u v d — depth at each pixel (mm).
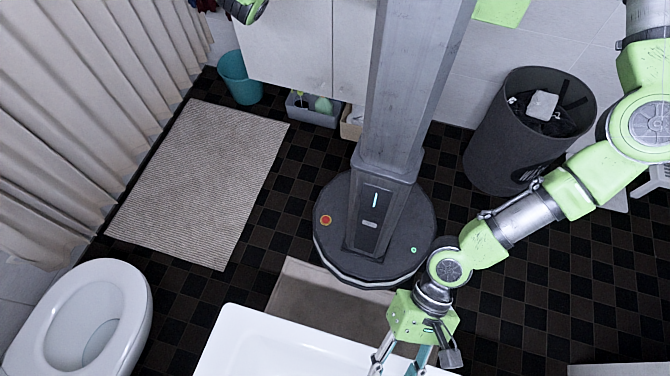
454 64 1703
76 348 1256
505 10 548
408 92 615
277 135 1995
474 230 521
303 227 1754
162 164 1890
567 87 1566
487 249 516
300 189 1849
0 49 1009
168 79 1701
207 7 1570
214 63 2195
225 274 1639
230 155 1927
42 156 1216
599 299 1632
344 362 726
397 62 568
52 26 1105
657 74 426
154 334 1515
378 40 552
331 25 1314
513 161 1574
